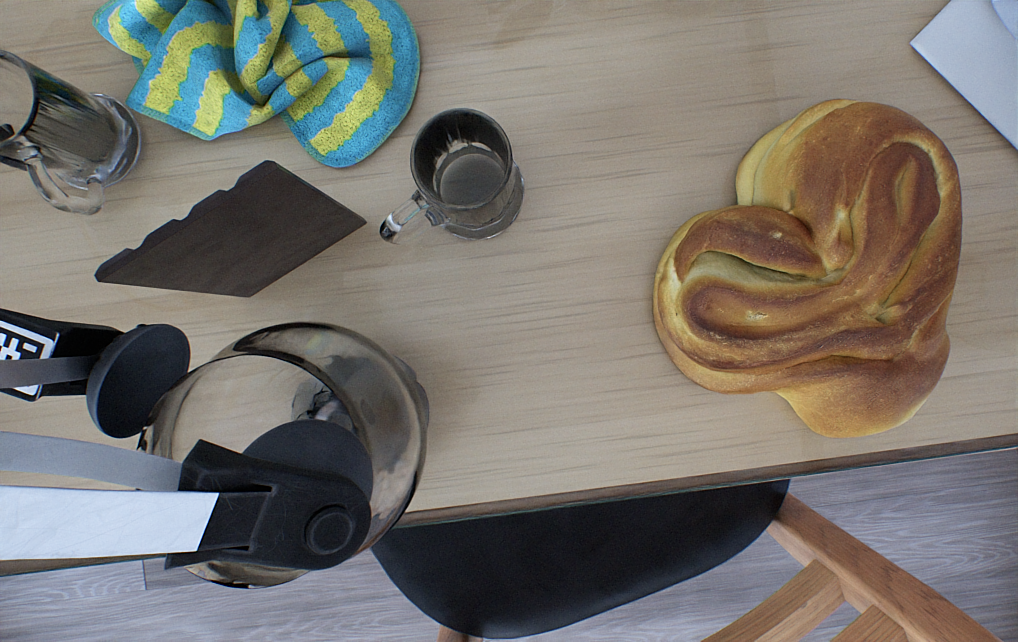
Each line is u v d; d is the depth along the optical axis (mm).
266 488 160
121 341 214
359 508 171
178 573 1068
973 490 1069
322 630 1066
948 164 304
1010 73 346
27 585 1068
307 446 176
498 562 613
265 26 306
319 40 318
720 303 304
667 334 330
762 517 622
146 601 1067
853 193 295
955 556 1067
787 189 306
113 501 127
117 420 229
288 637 1065
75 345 215
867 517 1069
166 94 325
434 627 1065
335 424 186
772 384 311
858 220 296
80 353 218
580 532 613
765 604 551
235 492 148
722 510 616
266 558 159
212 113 330
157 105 326
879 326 296
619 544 614
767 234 296
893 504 1069
